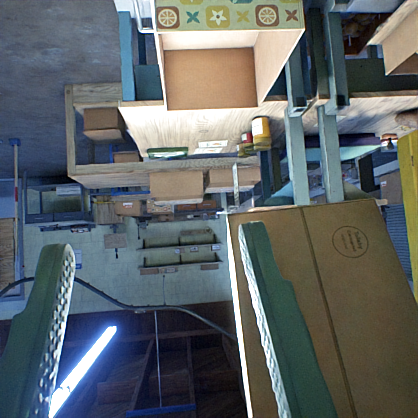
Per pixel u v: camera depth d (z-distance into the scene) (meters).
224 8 0.690
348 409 0.589
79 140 4.422
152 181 2.891
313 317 0.672
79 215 5.753
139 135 1.462
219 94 1.106
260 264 0.151
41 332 0.132
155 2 0.681
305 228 0.778
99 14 2.040
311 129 1.551
